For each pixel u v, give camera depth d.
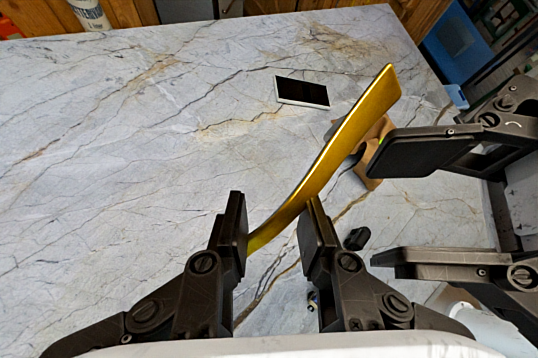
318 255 0.068
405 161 0.089
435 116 0.534
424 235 0.427
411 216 0.427
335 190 0.377
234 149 0.329
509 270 0.062
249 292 0.290
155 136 0.293
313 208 0.075
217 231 0.072
